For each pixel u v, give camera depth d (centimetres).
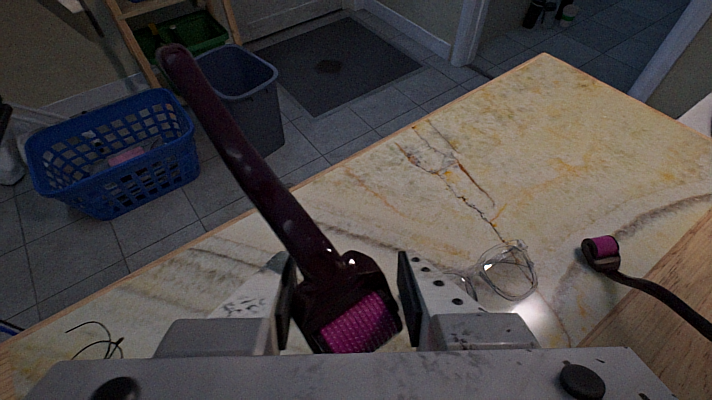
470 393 5.5
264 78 158.3
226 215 151.6
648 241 37.3
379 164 44.3
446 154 45.1
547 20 230.2
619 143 45.8
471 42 203.5
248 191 11.5
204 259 36.8
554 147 45.5
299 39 233.1
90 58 181.0
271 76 152.6
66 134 150.2
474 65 213.0
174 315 33.4
